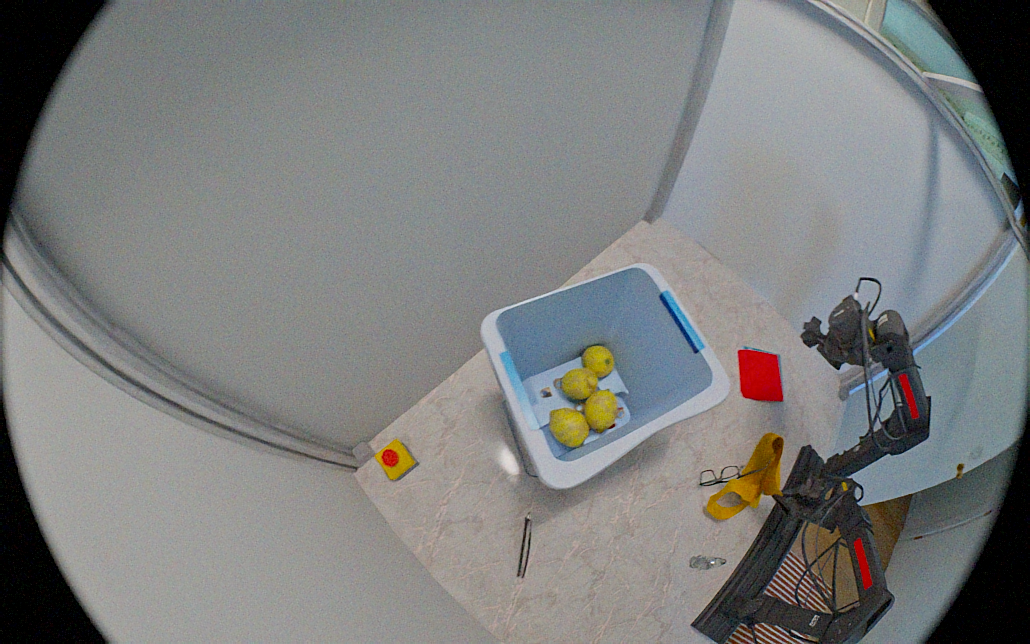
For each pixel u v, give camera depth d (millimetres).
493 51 280
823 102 397
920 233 313
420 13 196
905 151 257
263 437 354
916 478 544
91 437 70
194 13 58
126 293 137
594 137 535
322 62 177
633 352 653
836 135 421
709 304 902
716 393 420
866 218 462
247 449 331
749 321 872
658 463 678
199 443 233
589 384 674
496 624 493
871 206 431
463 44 252
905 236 364
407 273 447
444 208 414
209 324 242
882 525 843
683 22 419
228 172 179
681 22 416
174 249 170
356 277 380
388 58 216
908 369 232
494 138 385
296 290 318
